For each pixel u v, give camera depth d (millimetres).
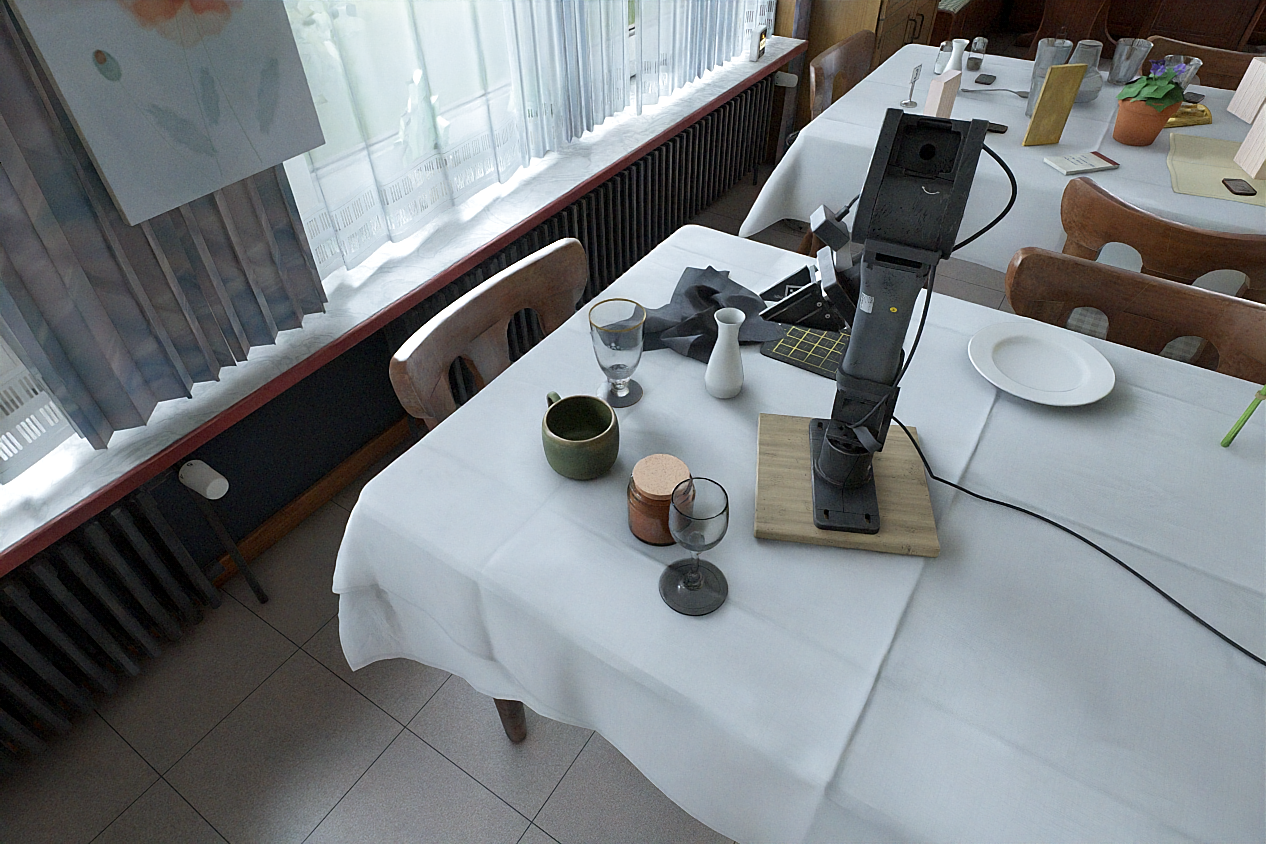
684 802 830
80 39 932
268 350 1422
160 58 1017
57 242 1046
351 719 1488
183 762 1430
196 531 1635
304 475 1844
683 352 1125
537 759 1422
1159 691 721
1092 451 967
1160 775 662
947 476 939
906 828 639
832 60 2134
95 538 1241
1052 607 793
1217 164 1617
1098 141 1722
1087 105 1897
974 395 1055
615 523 892
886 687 729
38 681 1451
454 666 1086
